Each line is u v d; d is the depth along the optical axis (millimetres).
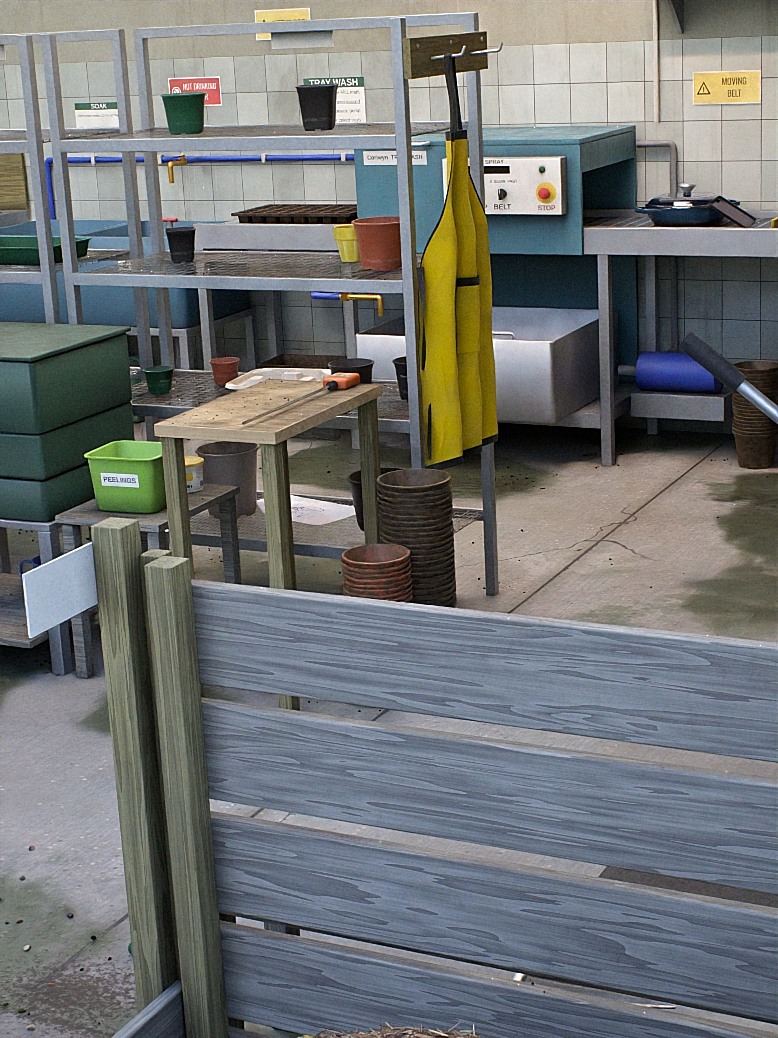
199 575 5739
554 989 2540
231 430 4382
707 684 2295
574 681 2378
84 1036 3179
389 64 7417
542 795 2444
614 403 6921
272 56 7641
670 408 6866
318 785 2604
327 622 2524
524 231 6681
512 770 2455
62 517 4771
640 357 6905
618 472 6704
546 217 6629
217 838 2712
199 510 4809
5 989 3347
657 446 7054
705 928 2388
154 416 5220
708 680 2293
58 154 5130
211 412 4578
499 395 6699
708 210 6554
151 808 2707
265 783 2645
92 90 8075
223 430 4392
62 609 2557
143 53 5445
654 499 6326
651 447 7043
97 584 2622
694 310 7122
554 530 6023
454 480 6710
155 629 2597
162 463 4744
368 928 2632
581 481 6607
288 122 7689
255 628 2581
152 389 5376
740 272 7002
